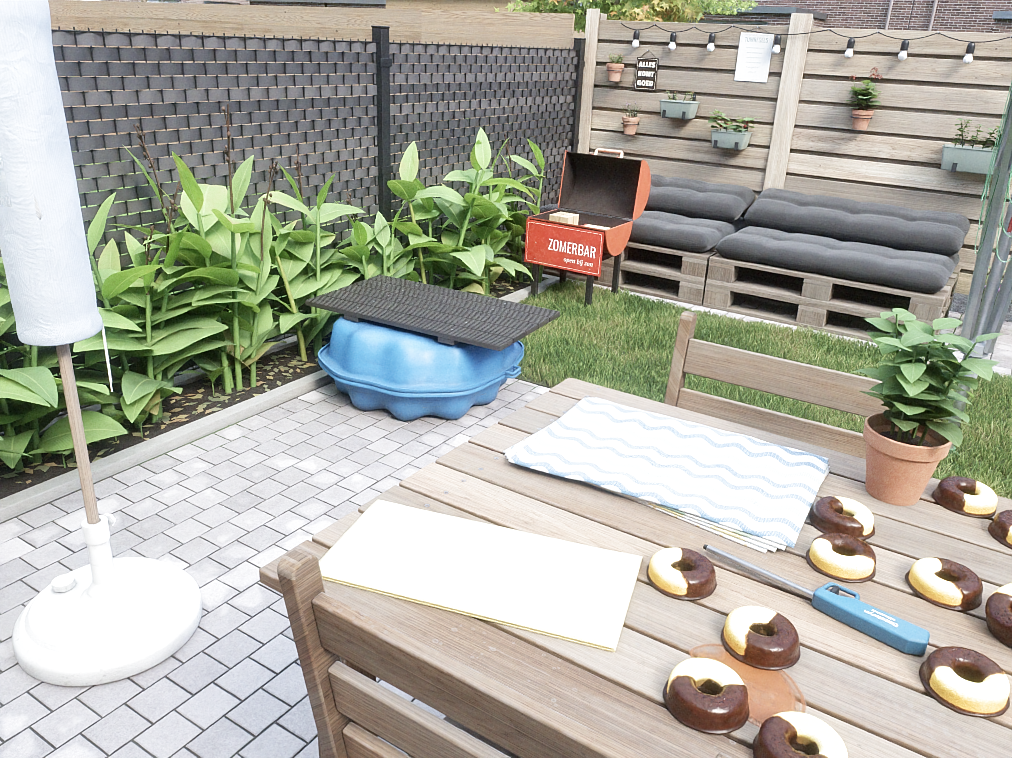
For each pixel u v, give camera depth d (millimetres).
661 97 5246
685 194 5029
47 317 1591
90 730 1680
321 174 3731
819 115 4769
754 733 794
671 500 1168
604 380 3481
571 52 5316
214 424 2946
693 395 1598
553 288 4798
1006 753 785
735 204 4879
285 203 3309
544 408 1479
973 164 4311
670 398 1616
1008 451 3038
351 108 3791
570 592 979
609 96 5435
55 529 2337
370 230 3806
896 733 802
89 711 1726
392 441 2937
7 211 1511
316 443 2897
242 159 3346
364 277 3781
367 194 4025
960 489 1234
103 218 2540
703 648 904
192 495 2545
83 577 1996
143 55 2881
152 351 2792
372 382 2985
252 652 1915
